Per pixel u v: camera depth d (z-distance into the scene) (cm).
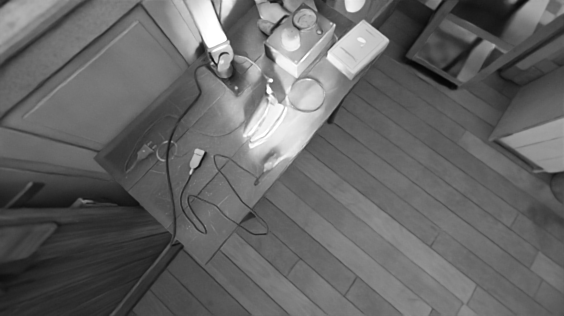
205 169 68.4
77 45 51.2
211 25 54.1
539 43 138.9
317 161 146.9
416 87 160.5
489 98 159.1
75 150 67.1
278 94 74.6
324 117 72.9
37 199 67.7
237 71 74.6
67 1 44.2
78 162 70.4
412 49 142.8
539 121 119.7
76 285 66.8
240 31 80.3
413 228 137.7
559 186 139.3
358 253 134.0
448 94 159.5
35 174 62.5
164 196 66.4
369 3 118.0
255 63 76.7
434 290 129.8
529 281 131.5
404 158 148.1
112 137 75.2
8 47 41.8
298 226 137.2
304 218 138.4
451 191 143.3
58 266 55.6
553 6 178.9
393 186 143.6
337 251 134.1
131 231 74.0
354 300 128.1
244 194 66.8
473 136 152.3
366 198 141.7
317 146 149.3
